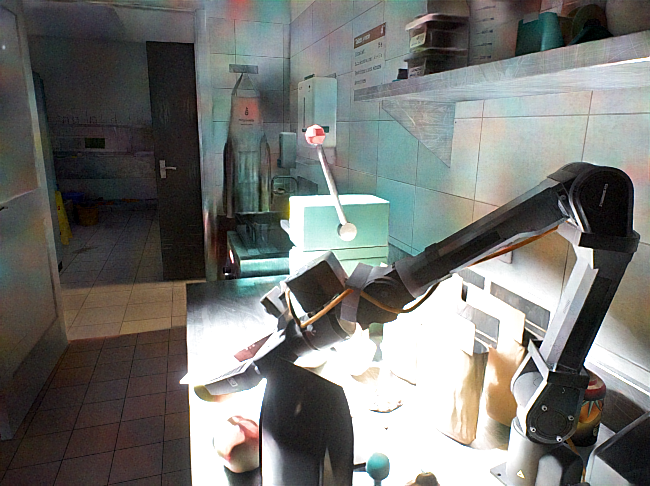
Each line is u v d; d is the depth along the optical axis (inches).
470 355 26.47
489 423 30.15
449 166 46.94
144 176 263.44
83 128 268.96
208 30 105.02
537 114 35.46
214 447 27.44
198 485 24.52
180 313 131.61
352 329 23.90
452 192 47.31
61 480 69.20
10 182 83.74
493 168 40.85
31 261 91.99
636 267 28.35
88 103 266.97
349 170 76.14
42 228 99.26
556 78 23.86
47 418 83.69
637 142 27.83
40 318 95.37
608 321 30.47
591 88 28.87
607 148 29.81
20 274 86.18
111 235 222.94
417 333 33.11
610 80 24.34
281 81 112.45
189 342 40.71
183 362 104.36
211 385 26.39
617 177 18.65
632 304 28.75
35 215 93.99
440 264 21.49
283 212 108.20
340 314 23.63
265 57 109.96
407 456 26.71
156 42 140.83
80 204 245.49
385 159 62.43
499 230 20.71
